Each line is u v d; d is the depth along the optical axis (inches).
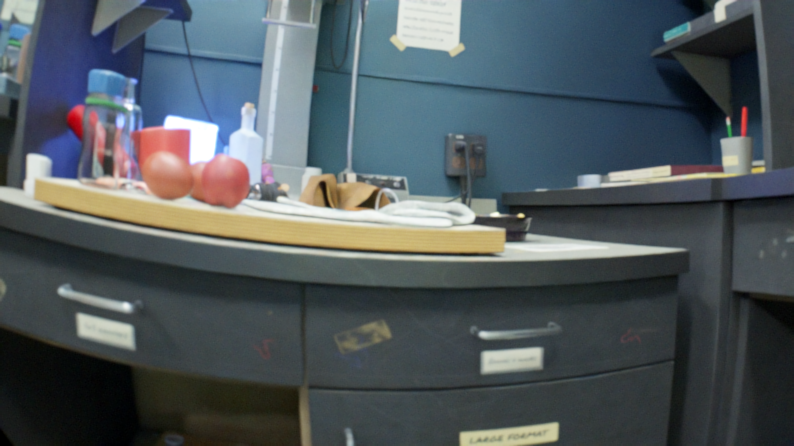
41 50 25.37
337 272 21.84
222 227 21.48
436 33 60.16
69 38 29.78
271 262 20.92
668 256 27.60
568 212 45.76
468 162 53.25
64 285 17.13
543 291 25.71
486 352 23.98
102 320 17.77
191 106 49.09
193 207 21.20
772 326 27.37
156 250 19.09
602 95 65.41
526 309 25.20
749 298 27.16
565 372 25.05
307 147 47.79
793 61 32.72
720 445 25.26
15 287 16.10
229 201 22.97
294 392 45.40
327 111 54.18
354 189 41.02
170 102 48.31
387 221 25.17
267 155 46.17
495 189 58.55
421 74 58.58
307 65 49.35
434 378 22.84
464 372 23.39
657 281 28.00
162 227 22.22
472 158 56.59
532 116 61.96
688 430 26.69
